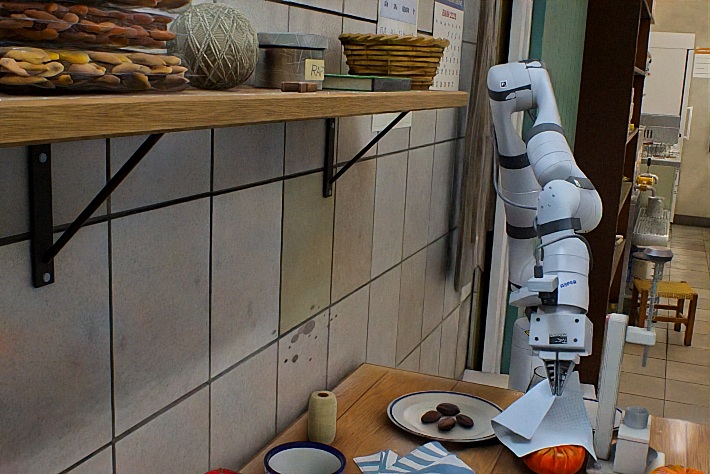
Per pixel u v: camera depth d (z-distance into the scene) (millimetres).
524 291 1198
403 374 1524
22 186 703
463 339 2485
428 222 1948
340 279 1450
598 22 3404
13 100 426
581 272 1211
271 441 1222
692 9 8066
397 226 1725
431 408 1364
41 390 756
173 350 964
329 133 1307
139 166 859
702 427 1341
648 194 5837
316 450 958
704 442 1284
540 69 1442
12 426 725
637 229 5334
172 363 965
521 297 1203
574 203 1234
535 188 1526
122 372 874
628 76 3398
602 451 1189
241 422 1154
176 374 976
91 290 808
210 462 1083
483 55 2060
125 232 849
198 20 705
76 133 471
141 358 904
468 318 2517
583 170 3536
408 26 1626
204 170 981
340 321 1476
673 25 8160
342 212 1419
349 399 1395
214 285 1037
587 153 3517
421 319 1998
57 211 749
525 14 2367
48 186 725
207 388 1050
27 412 742
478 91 2066
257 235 1131
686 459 1222
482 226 2239
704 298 5509
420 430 1273
